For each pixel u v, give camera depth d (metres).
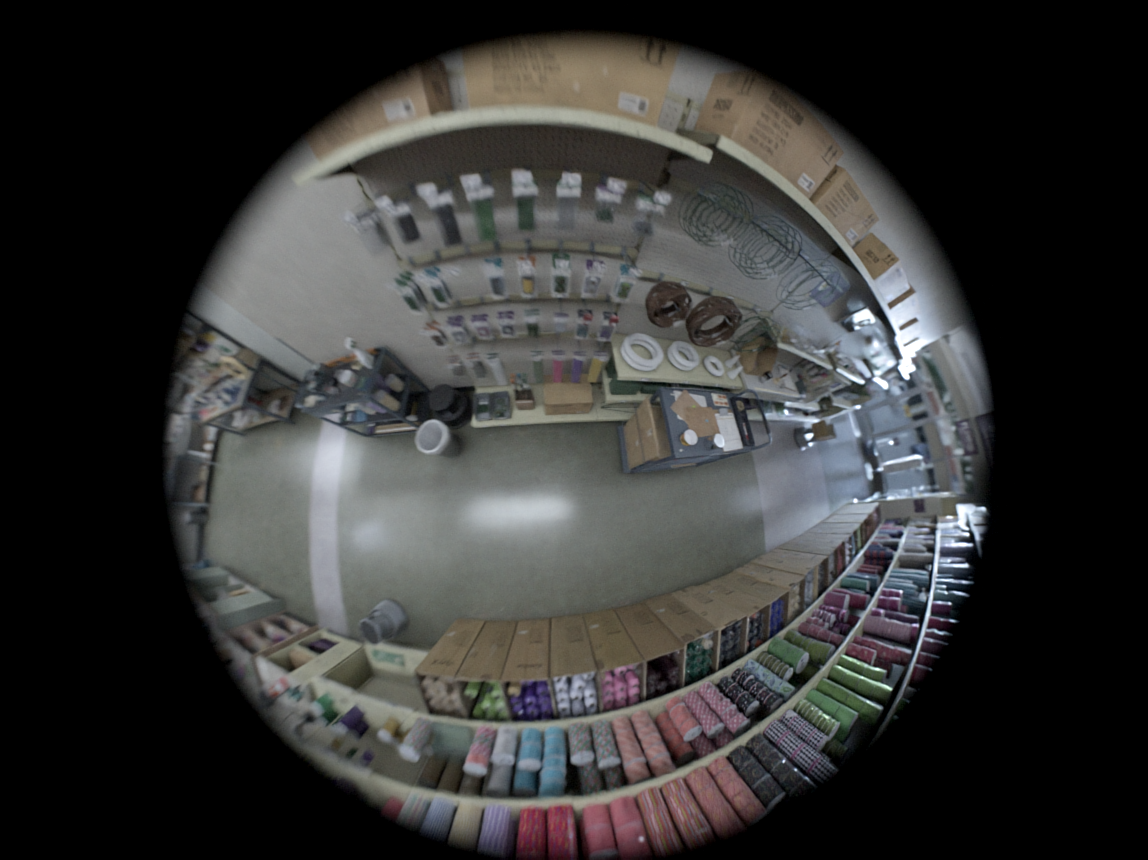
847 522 1.689
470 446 1.864
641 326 1.287
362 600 1.263
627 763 0.403
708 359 1.367
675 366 1.345
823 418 2.021
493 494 1.783
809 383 1.504
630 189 0.466
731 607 1.200
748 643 1.002
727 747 0.329
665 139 0.194
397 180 0.274
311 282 0.455
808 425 2.682
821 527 1.987
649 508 1.928
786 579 1.251
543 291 0.968
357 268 0.542
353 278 0.577
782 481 2.252
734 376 1.378
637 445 1.533
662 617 1.331
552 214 0.566
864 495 2.641
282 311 0.465
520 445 1.930
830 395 1.776
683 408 1.236
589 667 0.908
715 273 0.817
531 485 1.850
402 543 1.526
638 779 0.310
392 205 0.262
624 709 0.738
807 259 0.530
